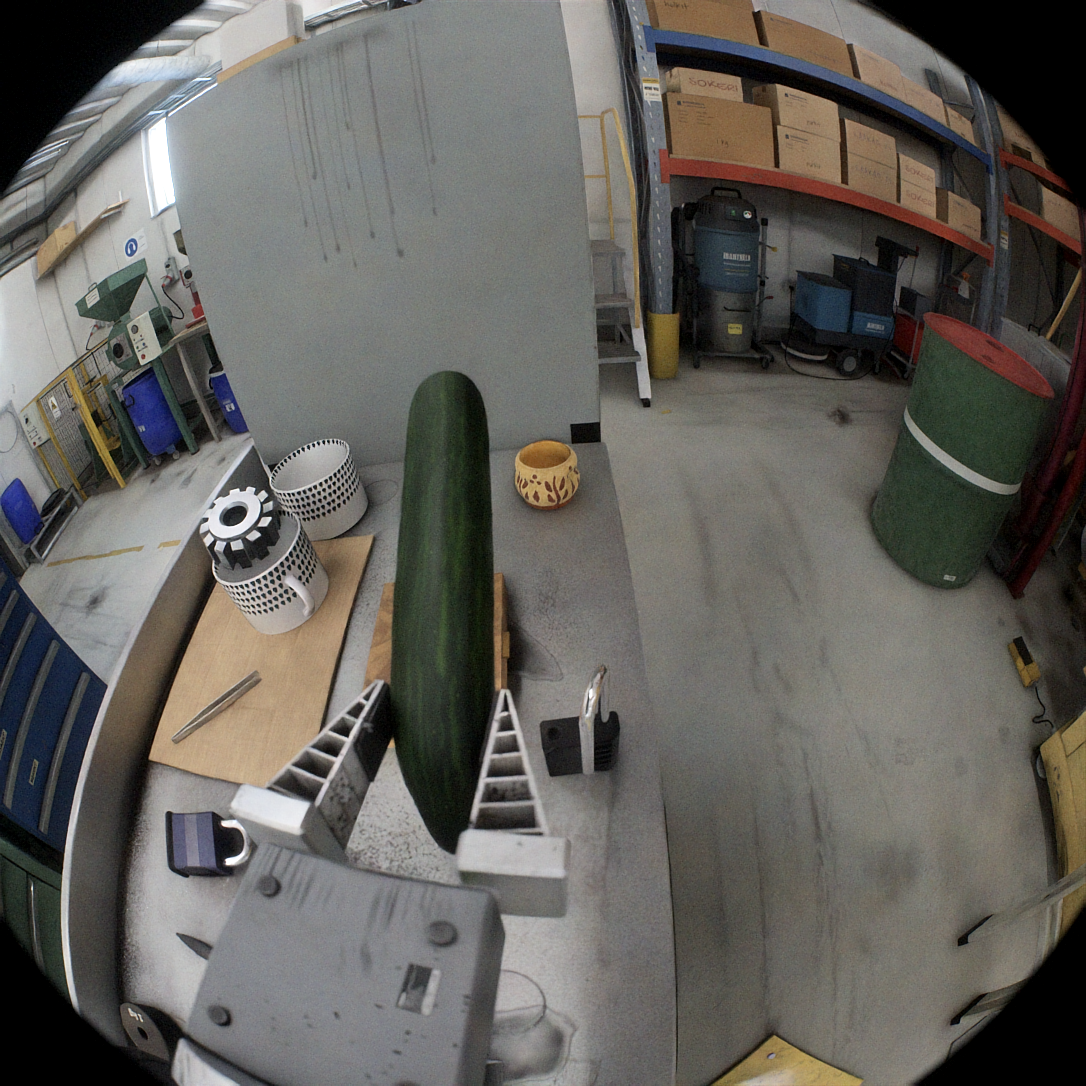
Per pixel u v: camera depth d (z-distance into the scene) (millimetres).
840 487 1812
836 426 2155
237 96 252
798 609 1415
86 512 2586
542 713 366
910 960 556
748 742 1141
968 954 456
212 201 358
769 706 1203
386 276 472
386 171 378
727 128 1557
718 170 1720
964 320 2518
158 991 157
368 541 522
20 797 555
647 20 1060
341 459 566
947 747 965
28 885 359
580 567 469
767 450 2033
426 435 186
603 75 1719
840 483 1831
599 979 217
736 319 2439
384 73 281
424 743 147
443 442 181
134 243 2091
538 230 440
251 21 165
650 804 304
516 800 131
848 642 1297
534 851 100
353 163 364
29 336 1870
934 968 492
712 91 1435
